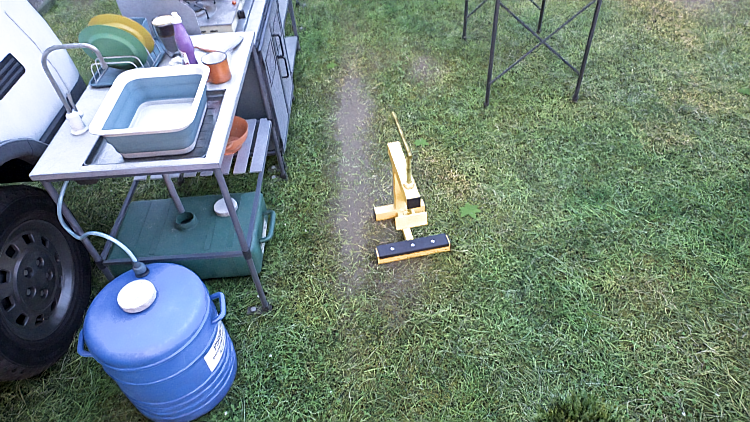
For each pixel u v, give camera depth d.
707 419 1.698
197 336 1.598
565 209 2.372
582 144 2.716
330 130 2.929
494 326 1.987
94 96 1.854
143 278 1.664
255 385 1.848
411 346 1.941
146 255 2.103
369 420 1.763
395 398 1.811
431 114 2.990
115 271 2.126
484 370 1.851
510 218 2.367
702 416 1.709
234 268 2.148
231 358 1.850
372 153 2.773
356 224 2.411
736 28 3.415
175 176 2.165
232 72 1.916
